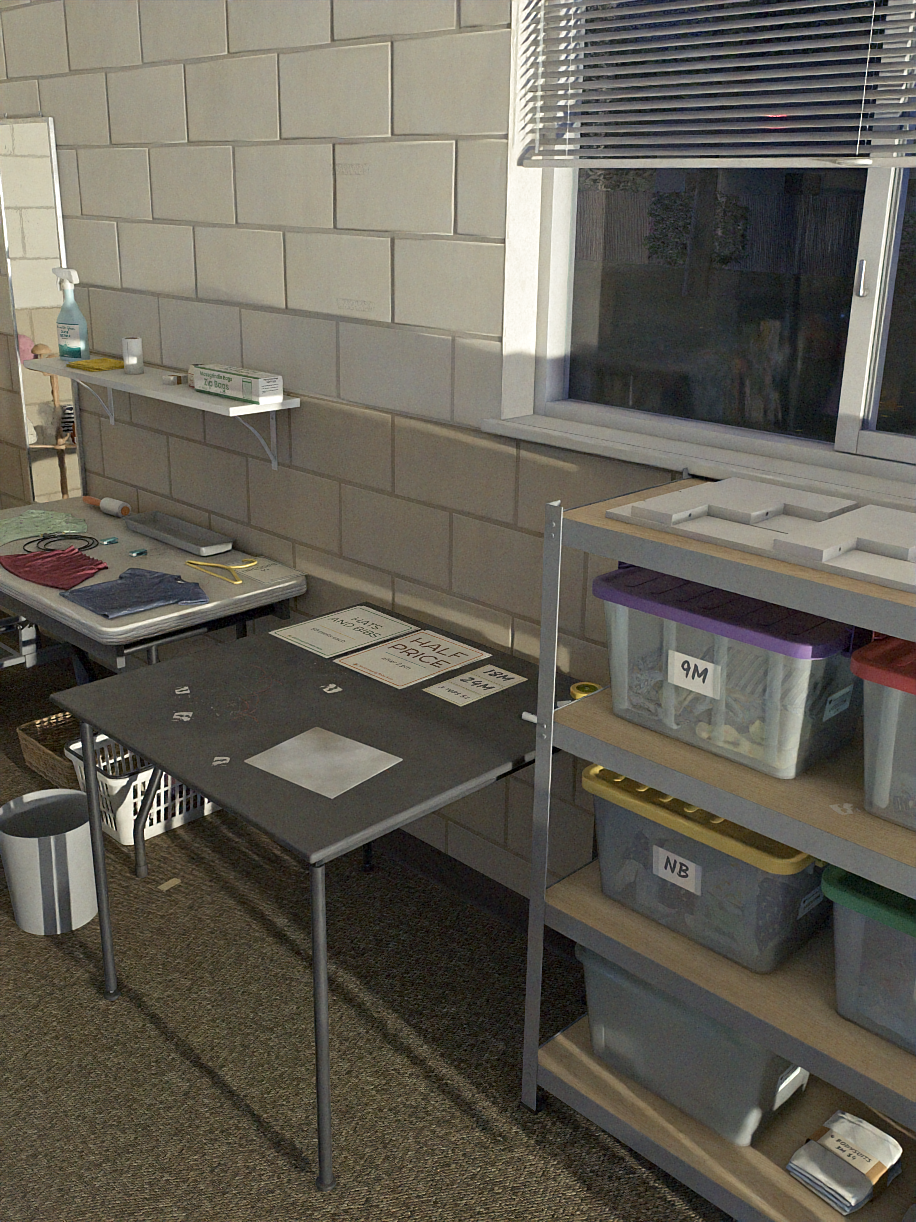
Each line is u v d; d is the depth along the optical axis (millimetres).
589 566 2502
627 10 2179
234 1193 2149
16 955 2802
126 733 2255
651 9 2137
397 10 2536
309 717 2335
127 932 2894
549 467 2521
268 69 2875
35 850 2781
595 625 2526
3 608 4746
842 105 1948
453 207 2550
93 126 3485
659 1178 2196
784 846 1917
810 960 2032
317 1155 2236
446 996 2682
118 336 3649
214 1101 2364
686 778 1879
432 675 2539
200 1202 2129
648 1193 2163
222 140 3064
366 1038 2546
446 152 2526
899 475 2083
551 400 2638
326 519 3111
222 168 3092
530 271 2539
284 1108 2349
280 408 3036
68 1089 2390
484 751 2205
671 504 1922
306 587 3183
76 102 3521
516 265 2504
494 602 2732
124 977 2730
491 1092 2399
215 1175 2188
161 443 3612
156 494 3703
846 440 2143
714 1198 2044
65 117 3583
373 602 3051
